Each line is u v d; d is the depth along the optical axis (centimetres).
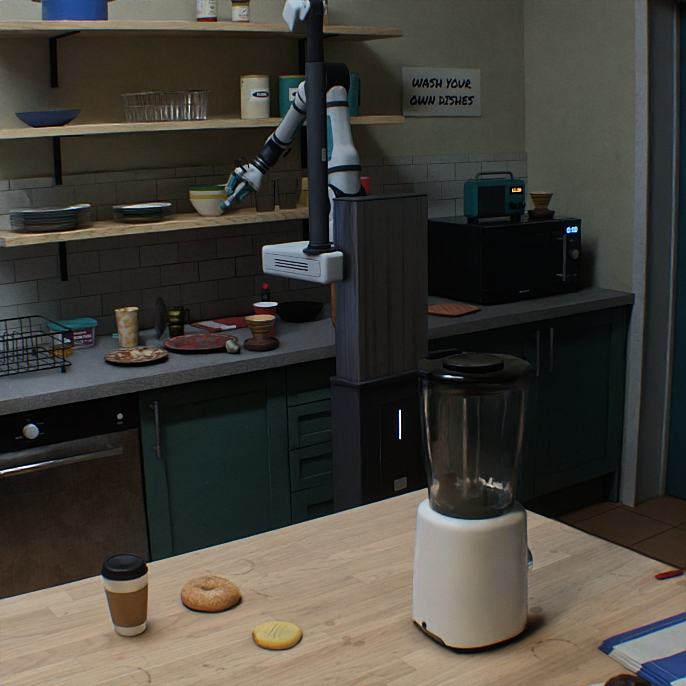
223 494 314.7
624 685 110.0
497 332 370.7
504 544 132.5
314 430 331.1
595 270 425.2
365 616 145.5
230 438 313.1
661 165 400.9
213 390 306.1
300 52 373.0
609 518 412.1
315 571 160.9
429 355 137.8
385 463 281.2
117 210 324.4
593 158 417.2
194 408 304.2
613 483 427.4
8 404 265.2
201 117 335.9
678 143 403.6
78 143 331.6
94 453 278.9
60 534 282.5
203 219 331.9
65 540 283.7
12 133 290.2
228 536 318.1
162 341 333.7
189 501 308.0
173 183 352.7
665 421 426.6
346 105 282.9
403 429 283.9
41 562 280.2
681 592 148.7
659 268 409.7
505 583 133.5
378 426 277.7
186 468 305.7
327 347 323.0
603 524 406.2
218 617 145.5
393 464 283.3
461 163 427.0
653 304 410.8
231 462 314.6
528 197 451.7
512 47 435.8
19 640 137.5
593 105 412.8
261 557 166.4
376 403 276.0
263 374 315.6
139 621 139.3
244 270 374.8
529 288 395.0
